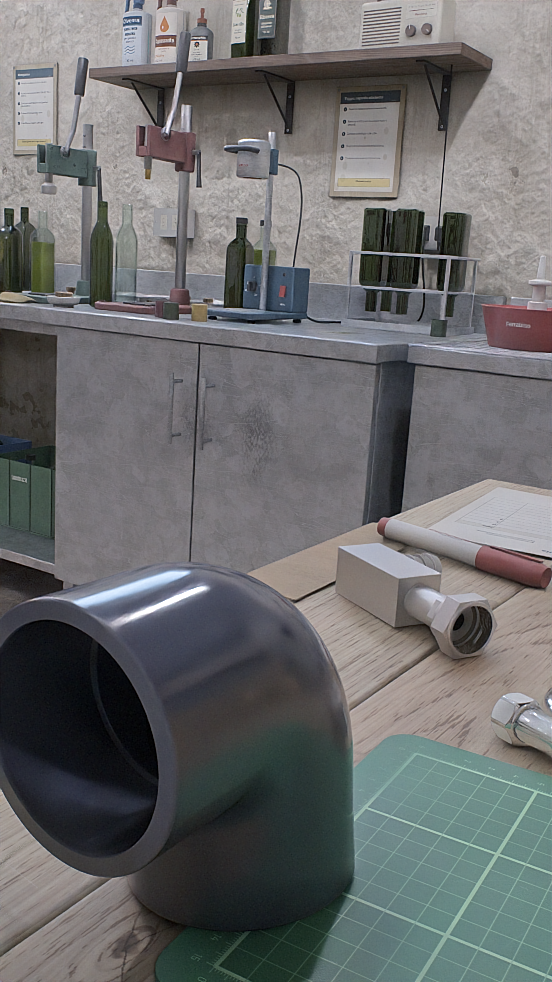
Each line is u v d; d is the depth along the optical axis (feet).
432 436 6.759
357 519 6.838
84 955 0.912
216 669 0.813
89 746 0.962
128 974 0.891
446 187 8.394
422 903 0.999
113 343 7.840
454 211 8.390
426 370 6.705
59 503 8.482
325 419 6.853
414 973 0.898
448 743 1.369
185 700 0.775
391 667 1.623
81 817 0.892
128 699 1.011
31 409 11.693
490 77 8.035
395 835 1.116
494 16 7.939
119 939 0.936
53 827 0.873
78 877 1.027
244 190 9.533
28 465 9.517
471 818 1.161
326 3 8.739
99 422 8.064
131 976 0.889
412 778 1.244
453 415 6.647
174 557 7.842
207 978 0.875
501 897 1.017
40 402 11.588
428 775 1.254
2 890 0.998
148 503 7.905
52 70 10.616
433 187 8.459
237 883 0.923
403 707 1.473
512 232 8.141
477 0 7.994
